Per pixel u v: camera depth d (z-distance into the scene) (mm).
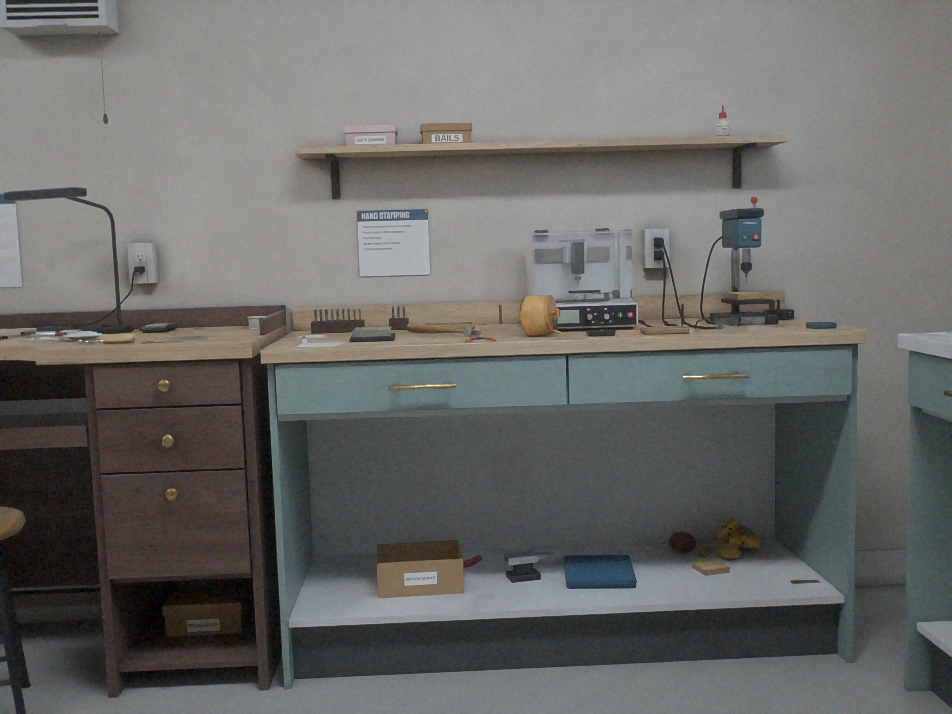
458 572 2727
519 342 2466
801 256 3079
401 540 3112
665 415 3105
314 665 2629
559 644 2653
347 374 2468
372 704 2472
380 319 3030
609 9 2970
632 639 2660
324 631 2620
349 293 3030
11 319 2979
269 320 2716
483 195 3015
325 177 2988
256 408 2529
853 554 2598
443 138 2859
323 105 2964
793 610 2671
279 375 2461
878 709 2369
